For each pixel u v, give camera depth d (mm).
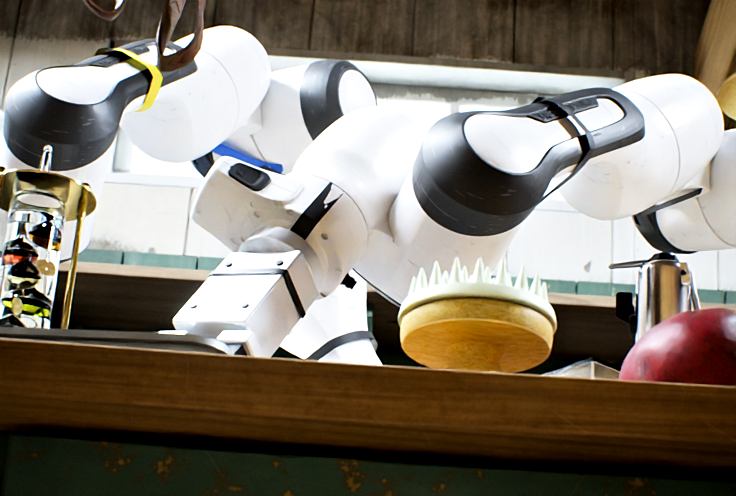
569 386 870
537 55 3615
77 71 1562
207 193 1399
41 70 1551
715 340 924
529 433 864
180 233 3448
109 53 1637
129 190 3487
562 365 3318
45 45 3624
